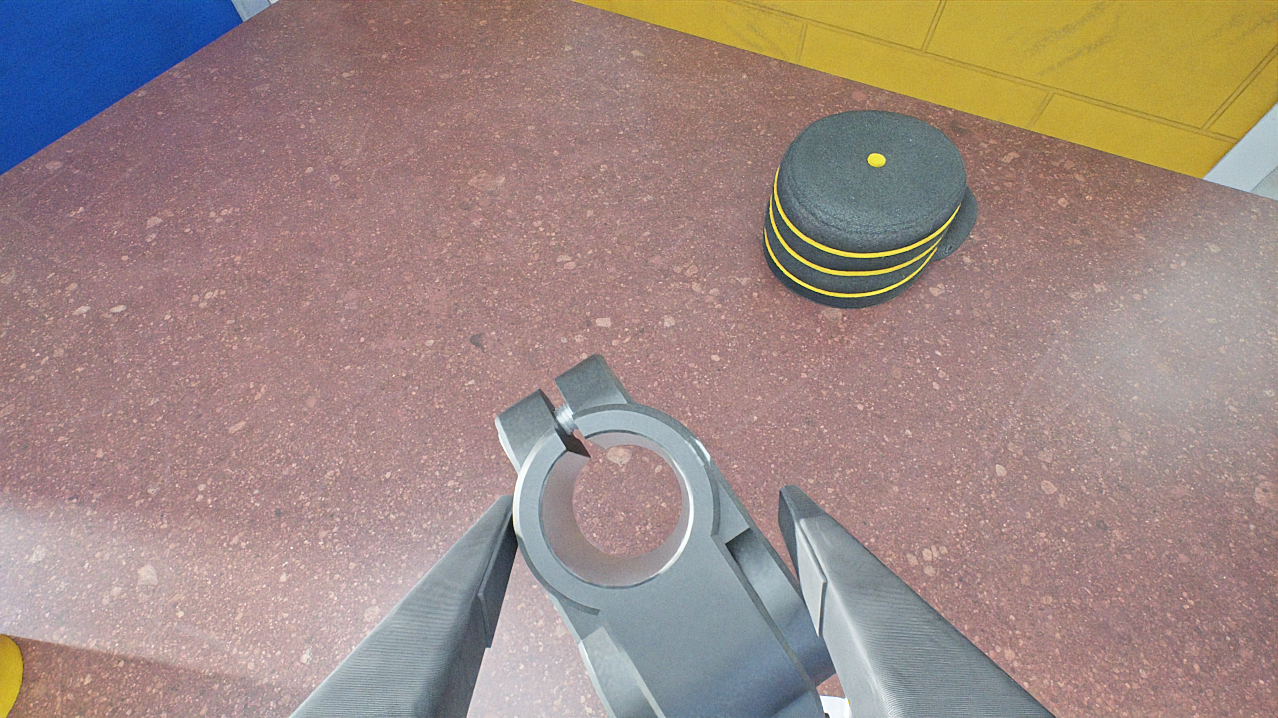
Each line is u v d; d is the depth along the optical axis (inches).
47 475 21.09
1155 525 19.34
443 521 19.92
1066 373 22.36
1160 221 26.25
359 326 24.20
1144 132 35.18
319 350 23.63
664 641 6.05
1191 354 22.67
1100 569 18.67
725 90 31.82
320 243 26.65
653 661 6.02
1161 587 18.35
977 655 4.46
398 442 21.47
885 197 21.18
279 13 36.83
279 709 17.15
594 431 6.48
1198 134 33.90
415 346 23.63
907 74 39.67
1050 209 26.77
